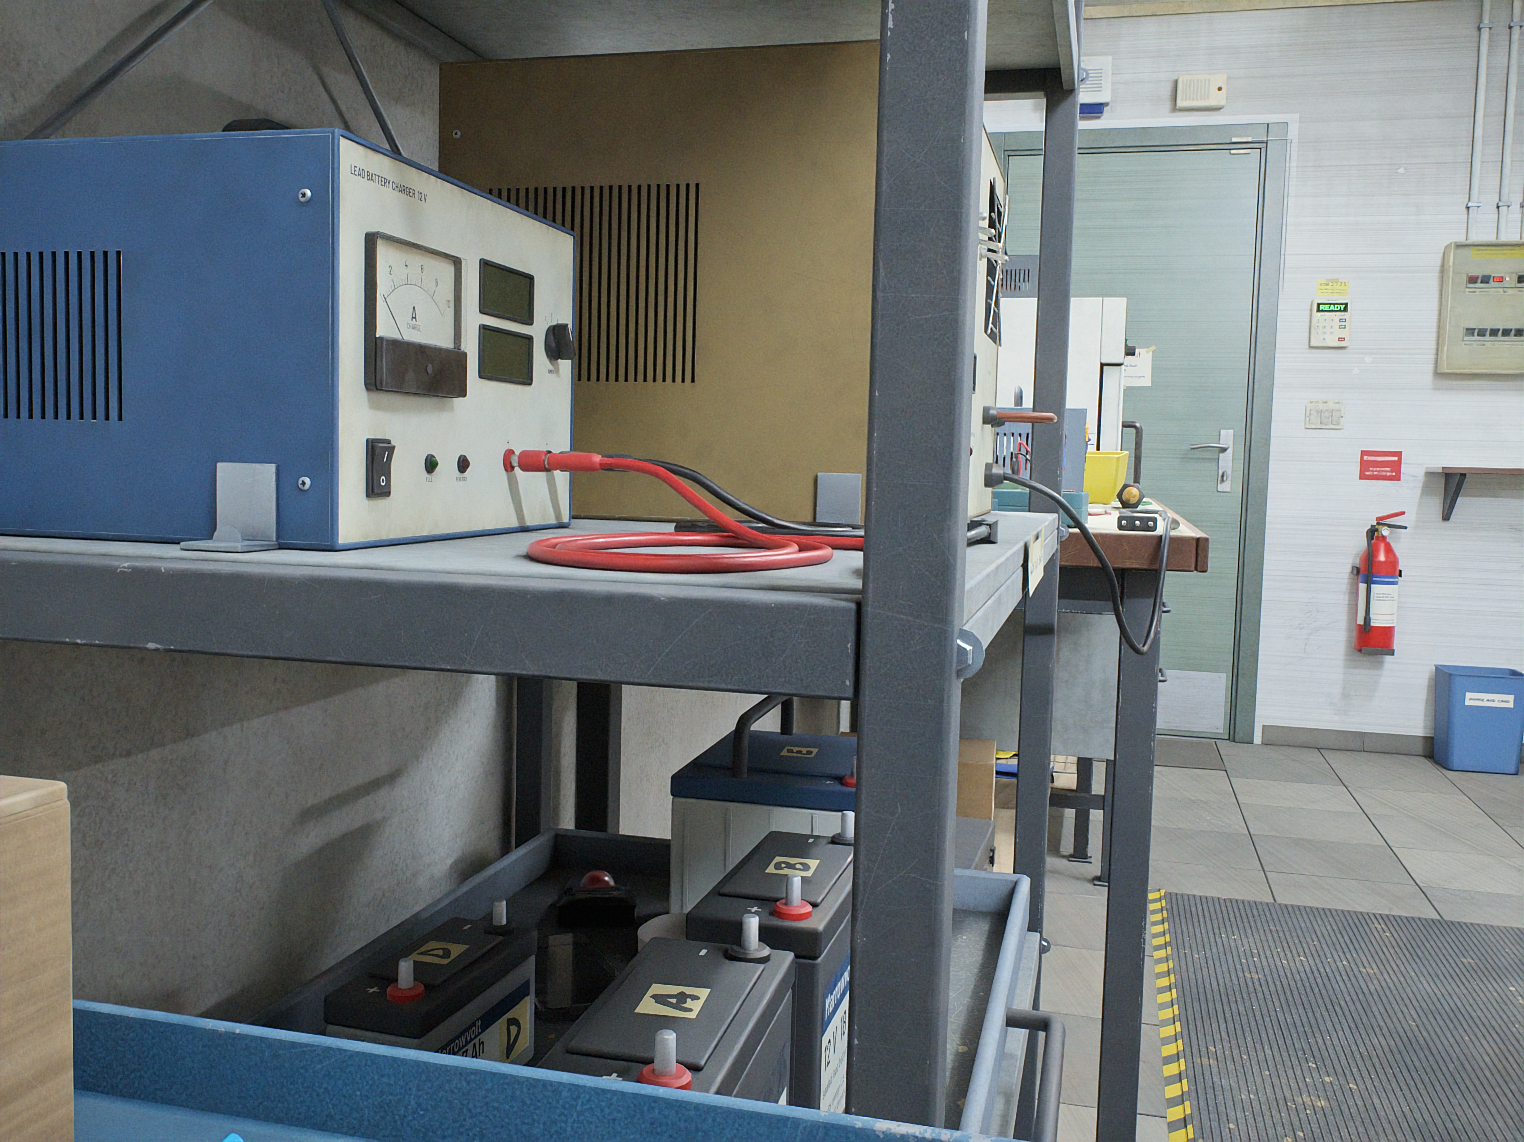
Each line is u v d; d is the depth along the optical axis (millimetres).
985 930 1216
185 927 932
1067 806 3080
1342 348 4562
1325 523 4612
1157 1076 2105
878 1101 435
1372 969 2576
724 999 627
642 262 869
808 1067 745
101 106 821
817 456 849
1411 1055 2195
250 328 553
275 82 987
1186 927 2786
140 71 852
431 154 1213
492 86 887
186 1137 348
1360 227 4523
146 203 562
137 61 816
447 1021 818
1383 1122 1965
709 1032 590
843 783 1043
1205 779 4146
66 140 570
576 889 1217
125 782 868
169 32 841
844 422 843
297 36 1010
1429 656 4558
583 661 453
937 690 421
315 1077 349
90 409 575
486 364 678
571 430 785
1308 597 4642
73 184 570
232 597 485
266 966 1025
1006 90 1246
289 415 551
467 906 1190
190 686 925
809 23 1124
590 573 485
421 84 1190
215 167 552
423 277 609
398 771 1205
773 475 857
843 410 843
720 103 849
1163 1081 2089
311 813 1075
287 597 480
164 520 570
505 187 889
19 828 297
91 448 576
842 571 524
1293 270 4584
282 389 551
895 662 424
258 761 1004
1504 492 4467
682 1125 324
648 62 859
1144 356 4724
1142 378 4731
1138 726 1370
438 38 1163
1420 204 4473
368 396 572
